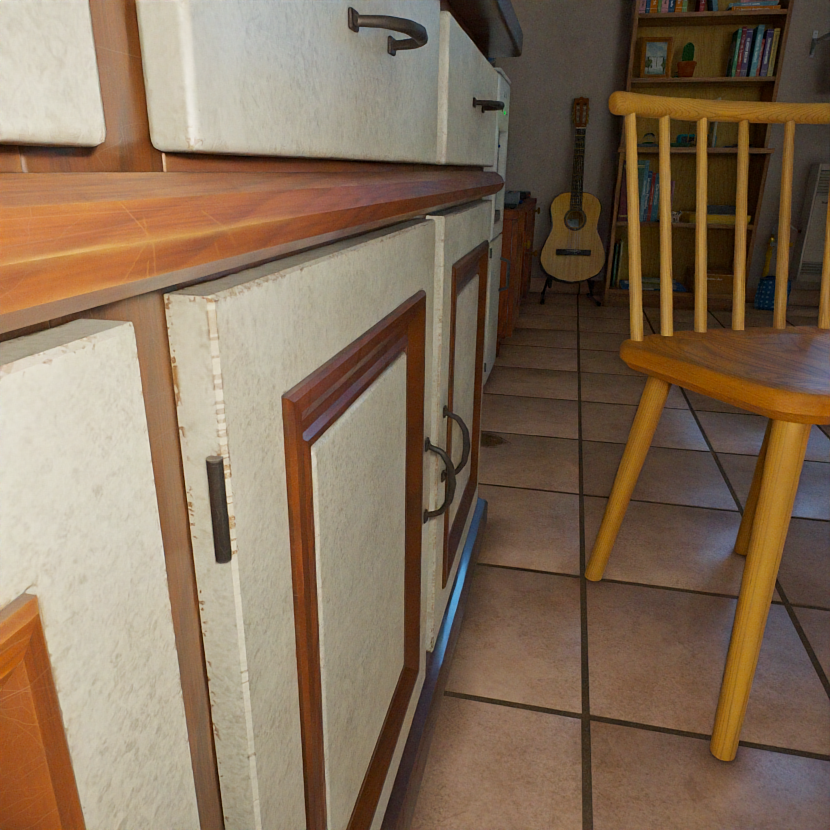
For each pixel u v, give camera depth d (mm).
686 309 3586
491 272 2083
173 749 257
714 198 3647
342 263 401
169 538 280
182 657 299
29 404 171
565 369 2472
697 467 1665
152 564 232
